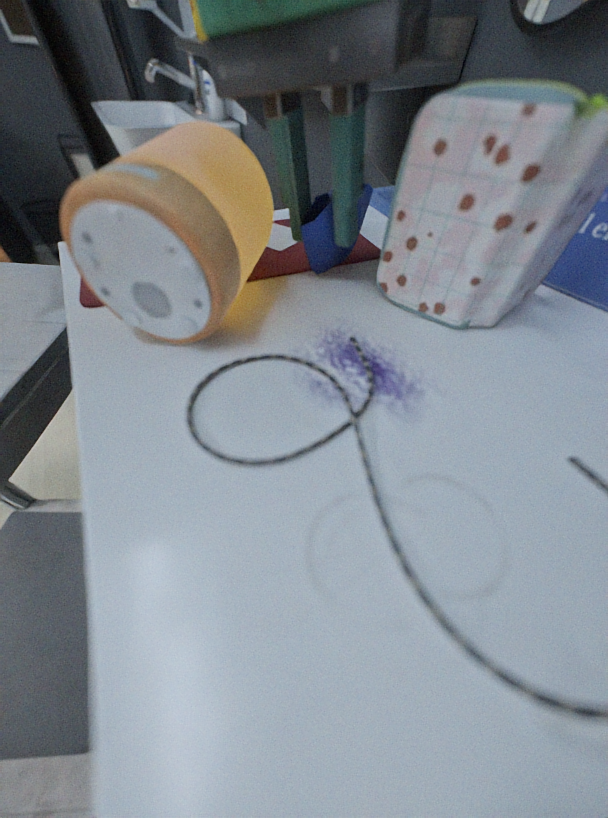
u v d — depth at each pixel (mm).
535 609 115
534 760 93
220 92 192
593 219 229
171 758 91
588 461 156
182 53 1242
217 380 189
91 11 1188
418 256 211
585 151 155
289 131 199
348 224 223
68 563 729
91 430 164
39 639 642
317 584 119
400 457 156
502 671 101
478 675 103
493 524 134
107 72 1298
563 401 181
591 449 160
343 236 229
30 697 591
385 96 439
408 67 383
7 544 756
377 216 368
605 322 232
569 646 109
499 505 140
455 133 168
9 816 587
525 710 99
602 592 119
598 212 226
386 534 129
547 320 234
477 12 386
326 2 146
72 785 597
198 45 642
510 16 362
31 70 1828
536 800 89
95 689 100
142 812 86
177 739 93
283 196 229
